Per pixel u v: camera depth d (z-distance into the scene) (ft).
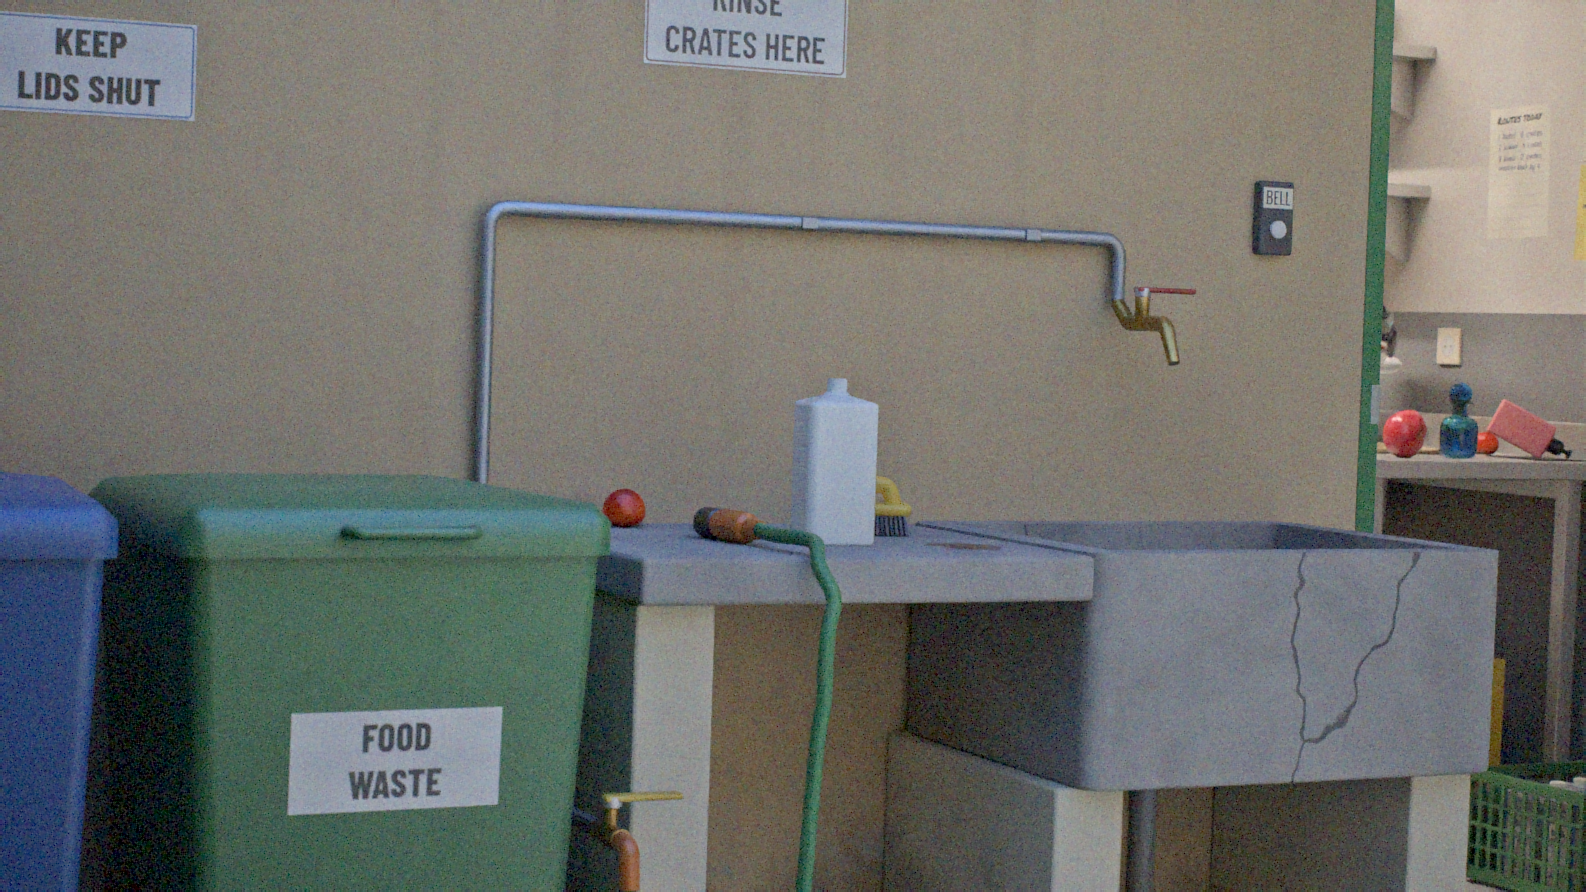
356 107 11.348
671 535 11.296
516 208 11.560
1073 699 11.098
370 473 11.452
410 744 9.650
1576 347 19.382
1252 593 11.274
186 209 11.076
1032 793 11.264
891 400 12.450
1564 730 19.138
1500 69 20.197
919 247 12.470
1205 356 13.140
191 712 9.328
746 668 12.217
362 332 11.408
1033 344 12.743
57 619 9.060
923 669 12.336
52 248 10.861
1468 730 11.777
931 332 12.518
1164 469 13.076
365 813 9.602
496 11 11.579
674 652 10.354
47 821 9.115
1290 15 13.247
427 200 11.496
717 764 12.181
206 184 11.104
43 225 10.842
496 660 9.771
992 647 11.739
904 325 12.458
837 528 11.012
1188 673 11.164
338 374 11.374
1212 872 13.265
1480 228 20.391
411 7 11.424
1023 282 12.704
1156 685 11.102
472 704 9.746
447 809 9.744
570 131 11.744
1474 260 20.451
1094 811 11.163
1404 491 21.202
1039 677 11.359
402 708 9.625
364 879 9.626
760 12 12.080
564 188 11.746
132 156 10.974
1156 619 11.086
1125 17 12.862
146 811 9.974
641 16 11.853
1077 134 12.785
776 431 12.219
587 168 11.785
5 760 9.044
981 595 10.744
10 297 10.802
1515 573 19.961
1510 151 20.075
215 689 9.303
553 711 9.895
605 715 10.578
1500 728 19.240
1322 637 11.432
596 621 10.687
